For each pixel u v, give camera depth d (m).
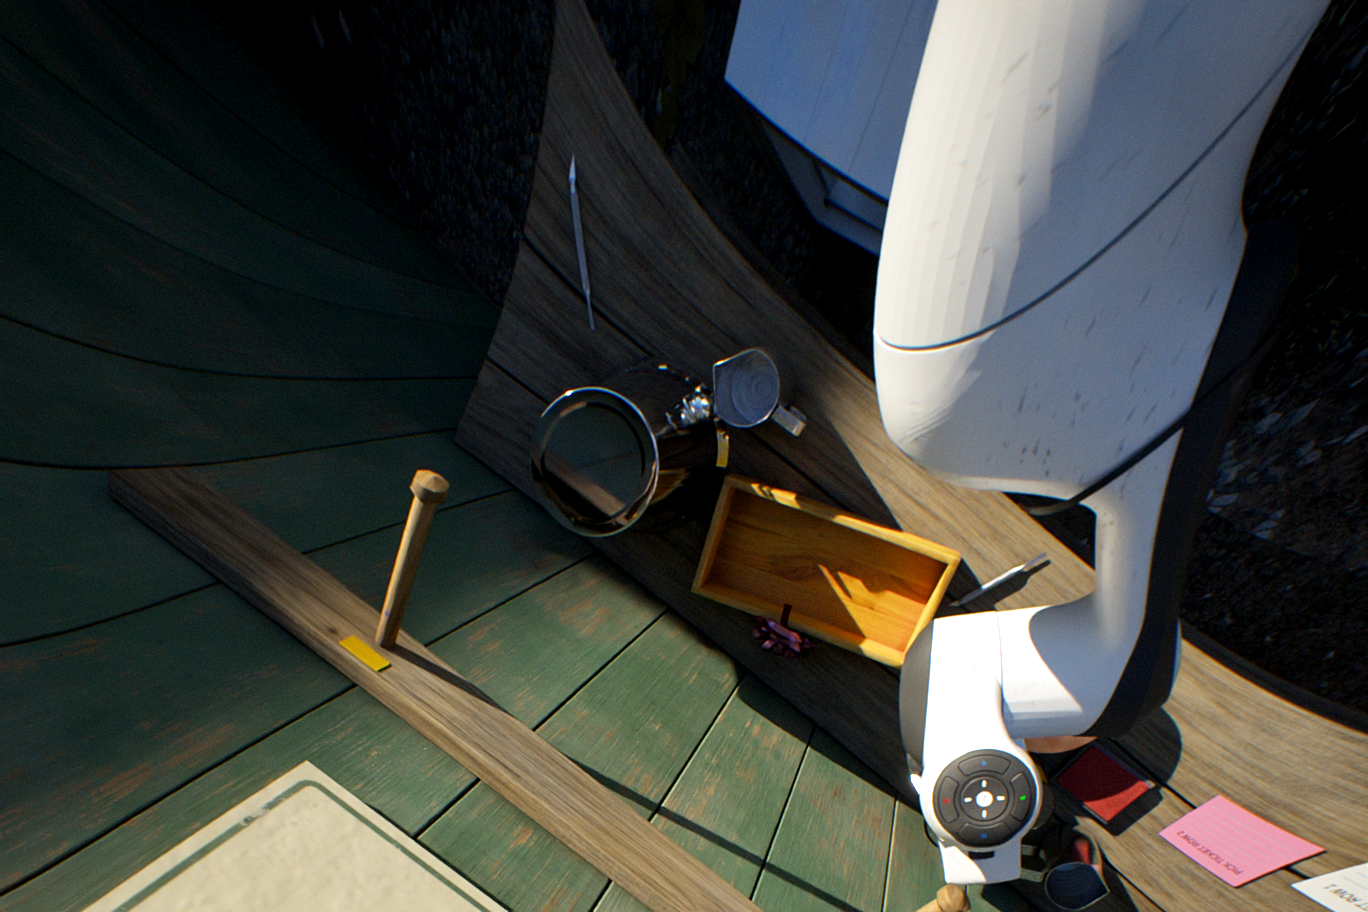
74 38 1.043
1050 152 0.308
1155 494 0.399
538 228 0.876
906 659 0.556
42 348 0.687
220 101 1.254
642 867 0.650
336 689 0.621
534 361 0.949
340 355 1.039
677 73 1.422
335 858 0.499
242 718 0.550
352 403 0.968
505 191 1.568
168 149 1.060
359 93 1.614
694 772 0.838
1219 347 0.363
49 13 1.033
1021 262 0.321
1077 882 1.039
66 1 1.077
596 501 0.829
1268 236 0.364
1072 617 0.496
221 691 0.555
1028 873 1.004
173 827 0.467
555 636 0.860
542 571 0.944
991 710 0.506
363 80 1.605
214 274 0.957
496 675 0.751
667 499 0.853
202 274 0.938
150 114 1.077
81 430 0.650
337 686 0.624
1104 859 1.054
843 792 1.009
